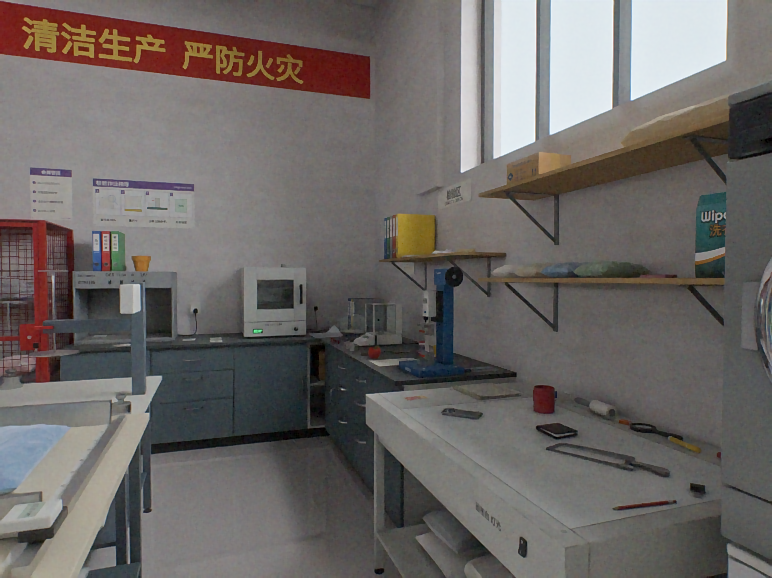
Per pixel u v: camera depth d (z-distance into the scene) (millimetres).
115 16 4235
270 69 4659
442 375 2583
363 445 3110
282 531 2681
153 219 4369
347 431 3484
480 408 2070
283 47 4692
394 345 3766
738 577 939
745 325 876
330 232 4889
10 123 4013
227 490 3198
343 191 4921
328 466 3604
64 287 4166
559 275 1928
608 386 2071
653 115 1846
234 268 4605
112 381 2802
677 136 1387
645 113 1880
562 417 1937
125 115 4280
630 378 1960
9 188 4023
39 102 4074
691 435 1711
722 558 1146
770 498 868
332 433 3933
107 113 4235
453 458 1496
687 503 1199
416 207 4011
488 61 3273
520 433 1738
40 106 4077
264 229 4683
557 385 2379
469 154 3301
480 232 3052
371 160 5006
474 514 1352
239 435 4009
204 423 3920
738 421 920
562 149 2328
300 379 4157
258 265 4674
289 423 4137
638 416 1925
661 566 1086
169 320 4367
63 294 3942
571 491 1267
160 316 4343
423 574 1955
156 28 4337
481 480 1333
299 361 4150
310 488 3228
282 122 4711
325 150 4851
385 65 4693
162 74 4365
